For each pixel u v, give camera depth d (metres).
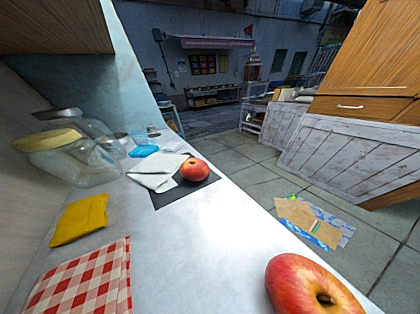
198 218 0.204
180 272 0.147
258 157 1.575
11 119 0.259
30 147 0.196
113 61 0.406
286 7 4.125
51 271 0.148
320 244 0.725
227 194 0.242
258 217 0.197
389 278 0.587
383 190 0.737
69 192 0.291
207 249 0.165
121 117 0.526
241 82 5.263
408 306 0.515
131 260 0.162
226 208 0.216
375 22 0.505
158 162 0.352
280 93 1.305
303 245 0.160
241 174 1.321
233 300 0.125
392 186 0.696
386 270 0.612
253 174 1.304
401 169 0.643
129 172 0.314
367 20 0.516
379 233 0.749
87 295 0.132
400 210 0.855
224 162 1.542
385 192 0.734
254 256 0.154
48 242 0.191
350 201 0.921
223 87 4.424
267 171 1.327
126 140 0.495
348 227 0.791
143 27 3.027
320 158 0.954
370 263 0.638
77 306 0.124
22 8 0.163
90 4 0.168
